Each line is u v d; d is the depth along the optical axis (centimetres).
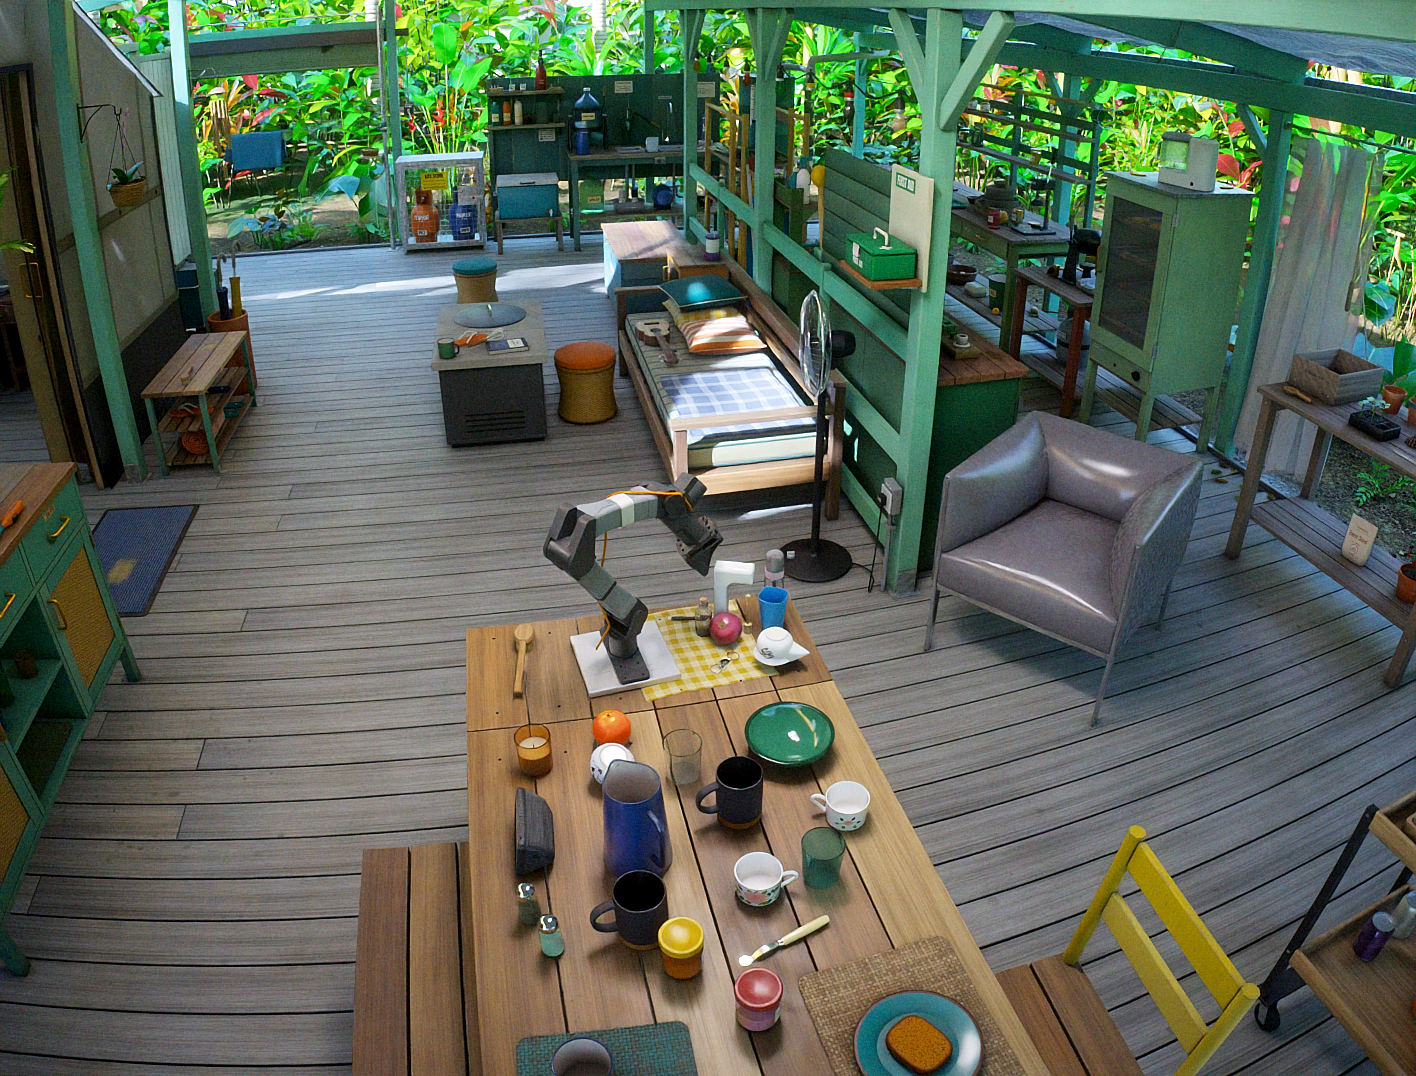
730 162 587.7
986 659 303.8
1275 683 280.2
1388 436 286.1
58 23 321.3
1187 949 117.2
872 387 381.2
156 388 392.9
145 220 458.9
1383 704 262.4
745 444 379.0
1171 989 118.2
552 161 850.3
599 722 168.2
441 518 385.4
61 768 200.8
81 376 368.0
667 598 338.1
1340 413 310.5
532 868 137.6
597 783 160.7
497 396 445.9
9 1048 130.6
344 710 266.5
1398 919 148.3
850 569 358.9
